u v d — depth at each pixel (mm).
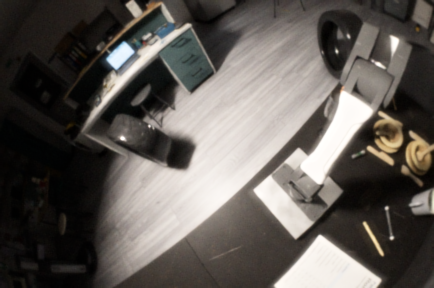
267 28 2099
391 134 388
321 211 403
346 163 448
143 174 1729
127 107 2105
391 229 292
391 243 276
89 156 2432
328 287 306
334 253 349
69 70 2144
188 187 1461
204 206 1331
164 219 1405
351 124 223
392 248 266
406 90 546
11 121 1379
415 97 506
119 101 1969
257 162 1332
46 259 881
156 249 1296
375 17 1482
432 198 217
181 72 1691
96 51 2325
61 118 2525
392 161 369
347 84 204
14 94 1439
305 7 2094
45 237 1882
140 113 2252
